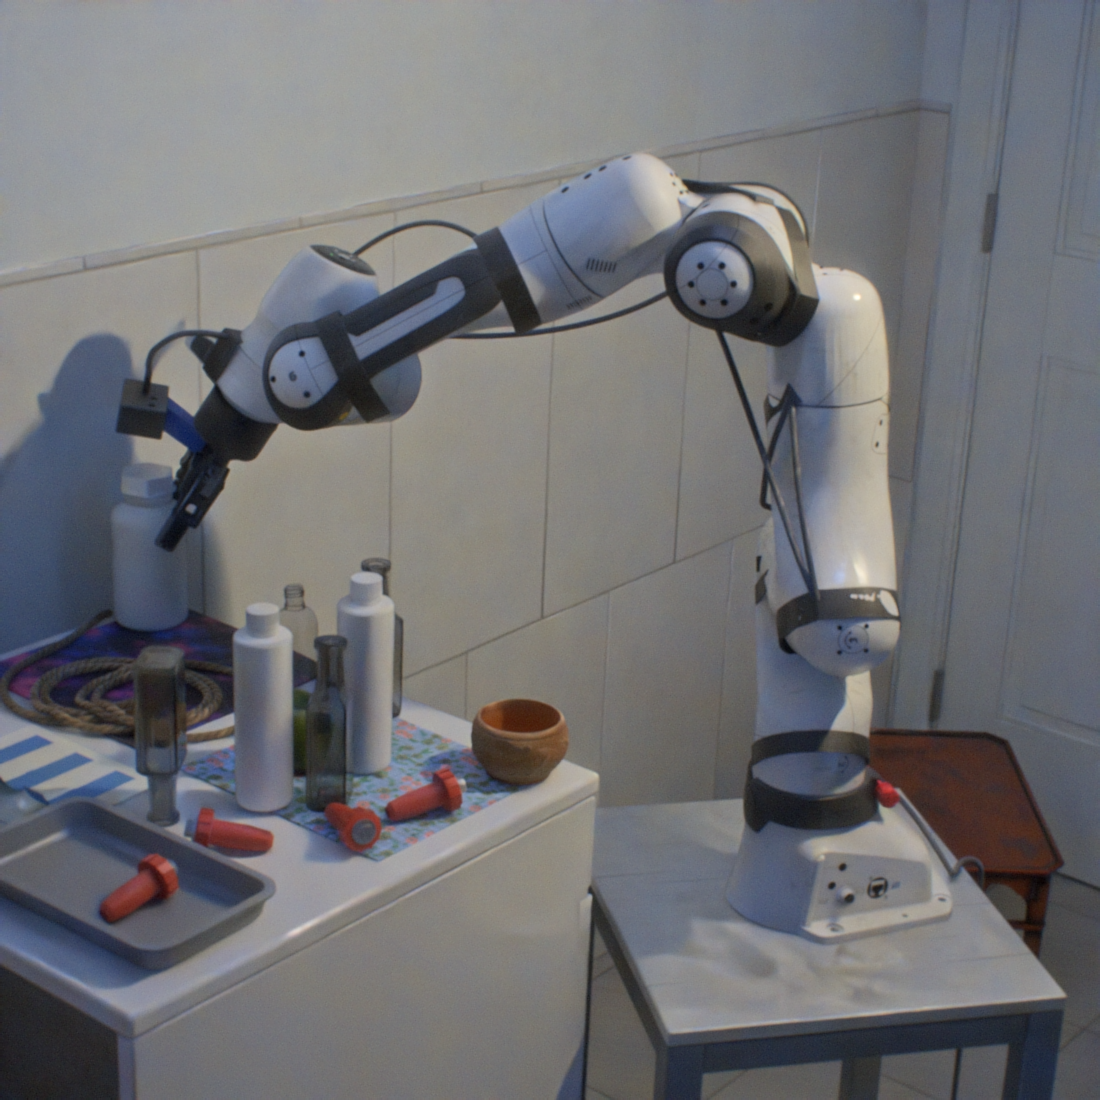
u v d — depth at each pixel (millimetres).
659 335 3002
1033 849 3114
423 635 2766
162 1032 1607
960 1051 2348
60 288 2174
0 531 2193
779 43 3058
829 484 1958
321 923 1719
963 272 3411
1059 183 3283
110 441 2276
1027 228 3335
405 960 1819
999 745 3435
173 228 2276
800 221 1993
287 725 1854
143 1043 1594
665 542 3147
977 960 2073
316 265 2084
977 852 3099
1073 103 3240
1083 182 3266
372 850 1820
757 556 2105
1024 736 3566
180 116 2244
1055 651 3492
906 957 2073
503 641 2903
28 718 2028
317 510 2551
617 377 2950
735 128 3028
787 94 3107
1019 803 3249
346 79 2416
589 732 3120
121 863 1780
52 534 2247
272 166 2363
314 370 1992
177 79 2229
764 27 3020
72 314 2194
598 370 2913
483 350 2715
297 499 2520
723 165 3018
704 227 1868
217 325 2352
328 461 2545
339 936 1742
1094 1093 3015
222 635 2231
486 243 1969
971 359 3444
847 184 3285
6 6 2045
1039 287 3347
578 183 1962
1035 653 3517
